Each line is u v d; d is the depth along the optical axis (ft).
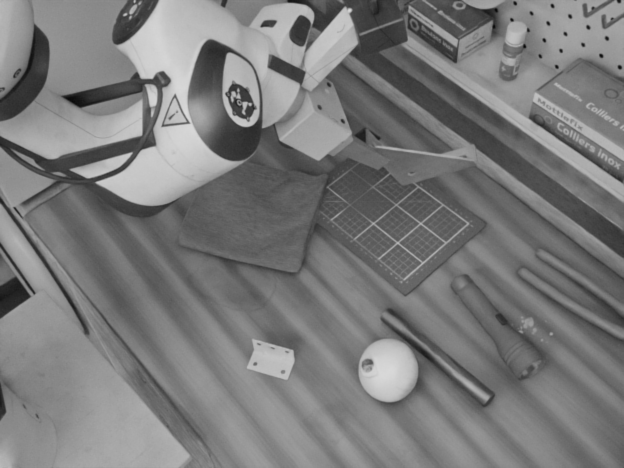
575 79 2.928
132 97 4.198
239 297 3.746
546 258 3.747
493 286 3.715
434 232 3.899
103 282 3.832
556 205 3.806
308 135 2.755
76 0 3.604
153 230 4.001
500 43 3.303
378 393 3.272
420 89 4.161
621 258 3.649
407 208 3.993
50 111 2.240
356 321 3.642
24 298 7.290
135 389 5.279
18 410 3.012
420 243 3.865
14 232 5.115
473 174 4.114
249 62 2.361
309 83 2.690
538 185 3.829
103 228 4.023
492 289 3.706
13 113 1.978
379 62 4.326
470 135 4.040
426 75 4.052
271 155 4.256
